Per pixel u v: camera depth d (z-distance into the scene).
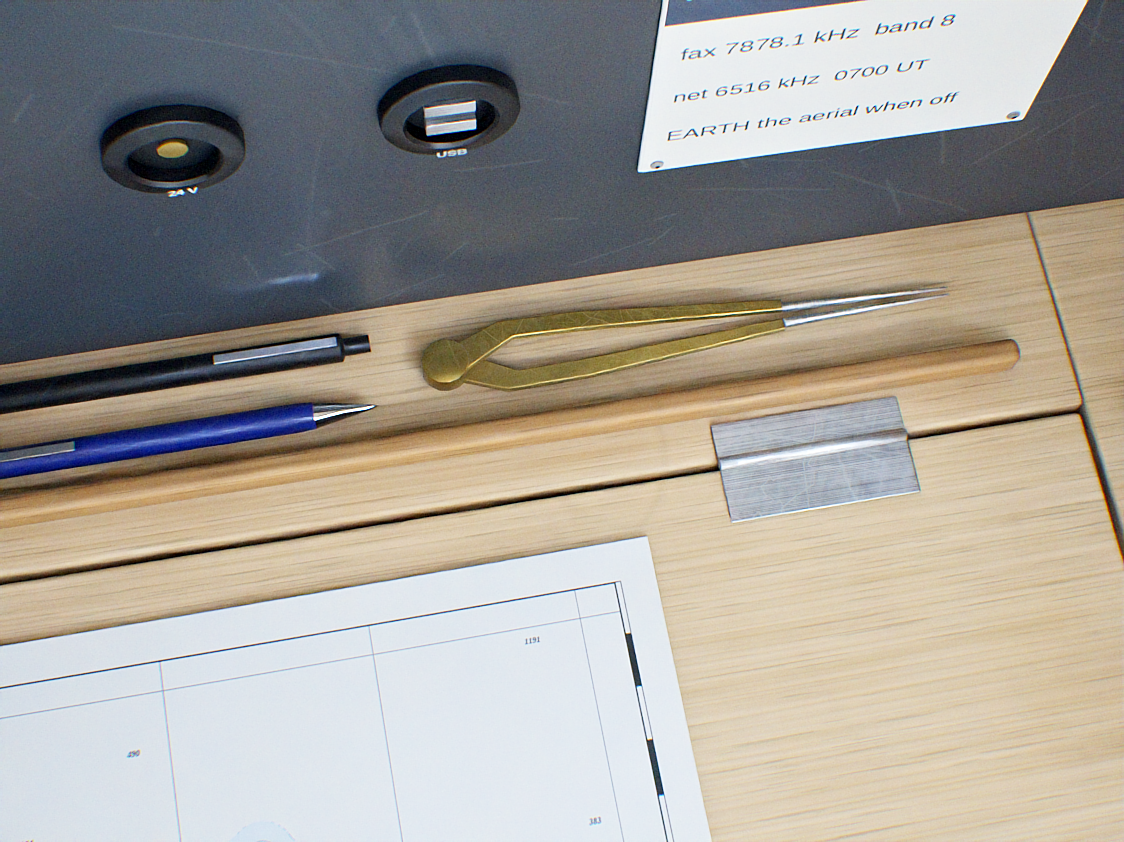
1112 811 0.504
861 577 0.526
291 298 0.532
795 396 0.536
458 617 0.515
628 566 0.522
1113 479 0.540
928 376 0.540
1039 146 0.525
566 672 0.510
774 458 0.536
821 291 0.559
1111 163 0.546
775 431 0.540
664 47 0.431
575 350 0.549
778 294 0.558
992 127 0.508
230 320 0.539
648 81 0.449
